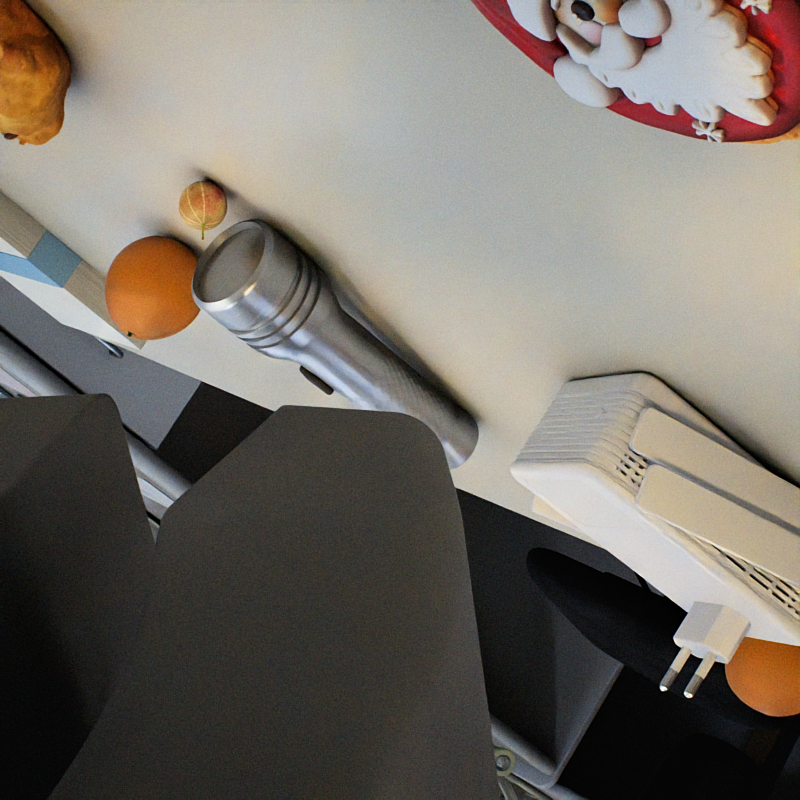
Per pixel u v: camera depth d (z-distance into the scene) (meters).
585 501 0.561
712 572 0.544
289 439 0.132
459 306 0.597
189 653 0.098
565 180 0.438
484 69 0.404
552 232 0.478
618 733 3.842
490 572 3.493
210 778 0.087
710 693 2.559
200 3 0.470
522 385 0.644
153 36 0.518
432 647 0.101
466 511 3.616
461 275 0.563
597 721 3.890
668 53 0.312
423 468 0.125
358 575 0.107
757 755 3.602
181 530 0.115
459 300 0.590
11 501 0.126
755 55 0.296
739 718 2.632
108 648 0.145
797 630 0.554
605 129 0.396
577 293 0.513
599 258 0.475
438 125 0.454
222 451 3.129
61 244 0.913
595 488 0.538
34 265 0.904
